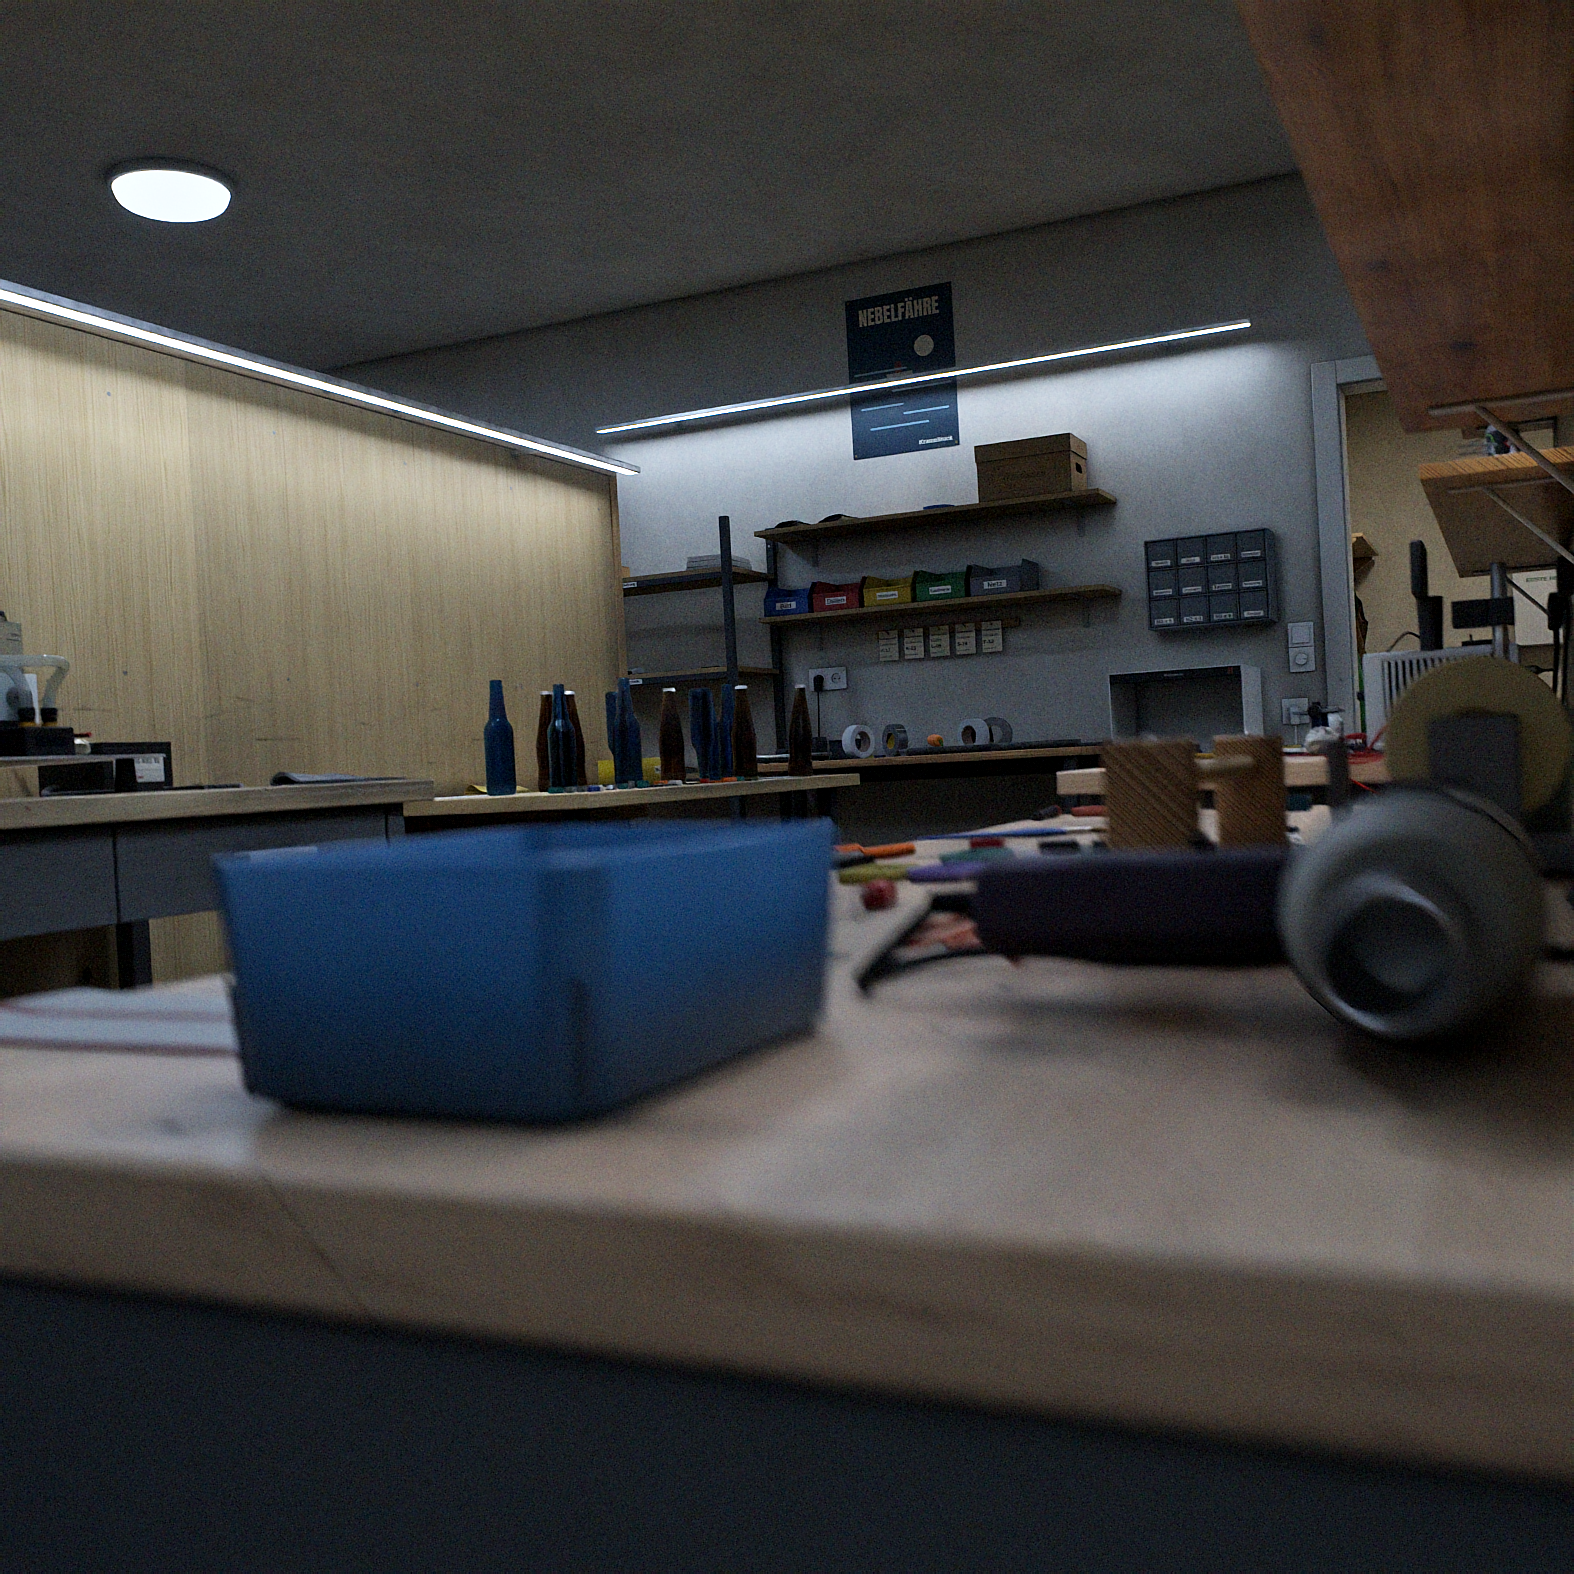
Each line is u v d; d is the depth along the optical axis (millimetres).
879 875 1124
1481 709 932
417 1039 406
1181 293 5265
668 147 4610
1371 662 2494
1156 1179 321
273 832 2187
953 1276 297
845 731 5365
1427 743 946
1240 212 5174
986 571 5534
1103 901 526
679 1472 369
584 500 4173
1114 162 4918
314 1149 389
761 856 469
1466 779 509
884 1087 426
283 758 3116
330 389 3123
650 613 6192
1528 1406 255
